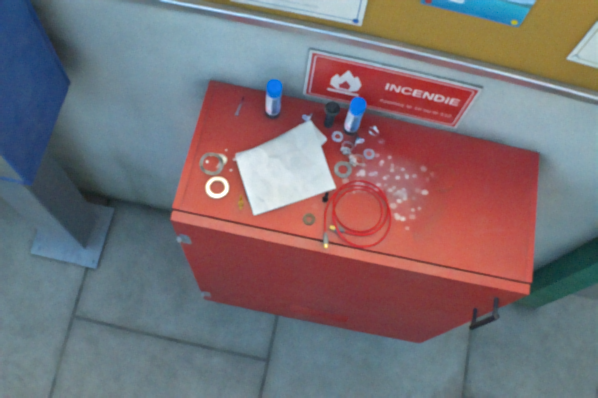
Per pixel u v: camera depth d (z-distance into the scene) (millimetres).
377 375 1756
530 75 843
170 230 1850
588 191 1181
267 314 1789
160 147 1403
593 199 1210
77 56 1072
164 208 1851
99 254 1795
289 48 932
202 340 1747
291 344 1766
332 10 803
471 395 1757
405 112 1036
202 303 1783
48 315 1728
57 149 1548
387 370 1763
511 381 1781
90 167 1630
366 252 986
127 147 1442
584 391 1787
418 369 1771
